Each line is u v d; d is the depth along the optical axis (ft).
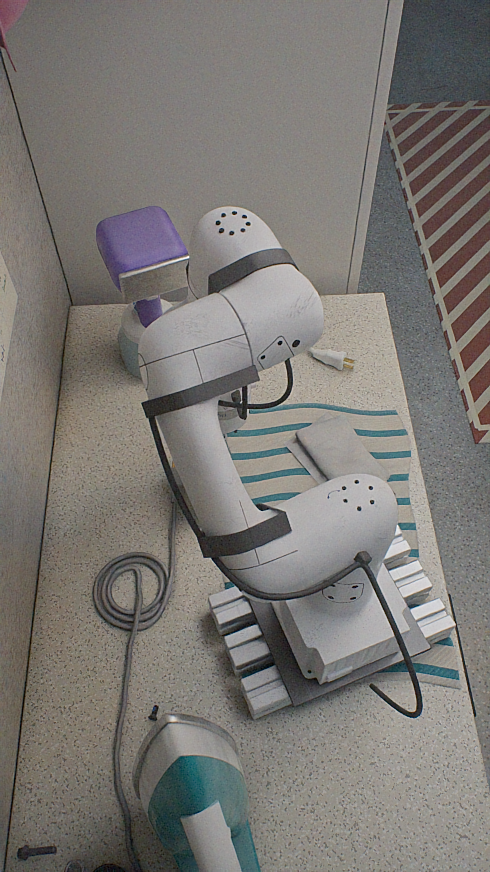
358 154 3.526
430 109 10.078
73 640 3.078
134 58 3.090
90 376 3.860
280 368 3.880
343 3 2.948
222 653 3.043
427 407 7.304
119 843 2.662
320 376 3.849
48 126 3.326
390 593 2.749
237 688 2.964
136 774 2.331
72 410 3.739
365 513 2.183
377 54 3.127
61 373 3.911
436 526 6.575
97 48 3.048
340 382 3.825
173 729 2.011
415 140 9.694
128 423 3.691
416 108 10.095
